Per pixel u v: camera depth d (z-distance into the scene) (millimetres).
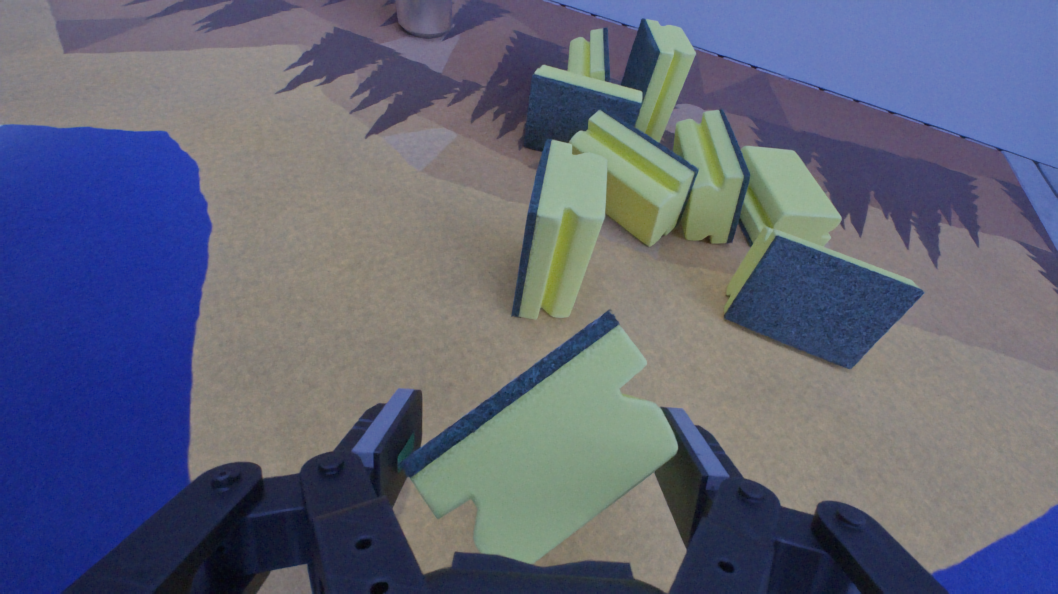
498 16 590
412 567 62
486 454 112
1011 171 543
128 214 299
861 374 308
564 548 216
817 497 250
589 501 108
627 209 339
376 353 264
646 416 111
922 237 424
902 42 546
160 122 360
